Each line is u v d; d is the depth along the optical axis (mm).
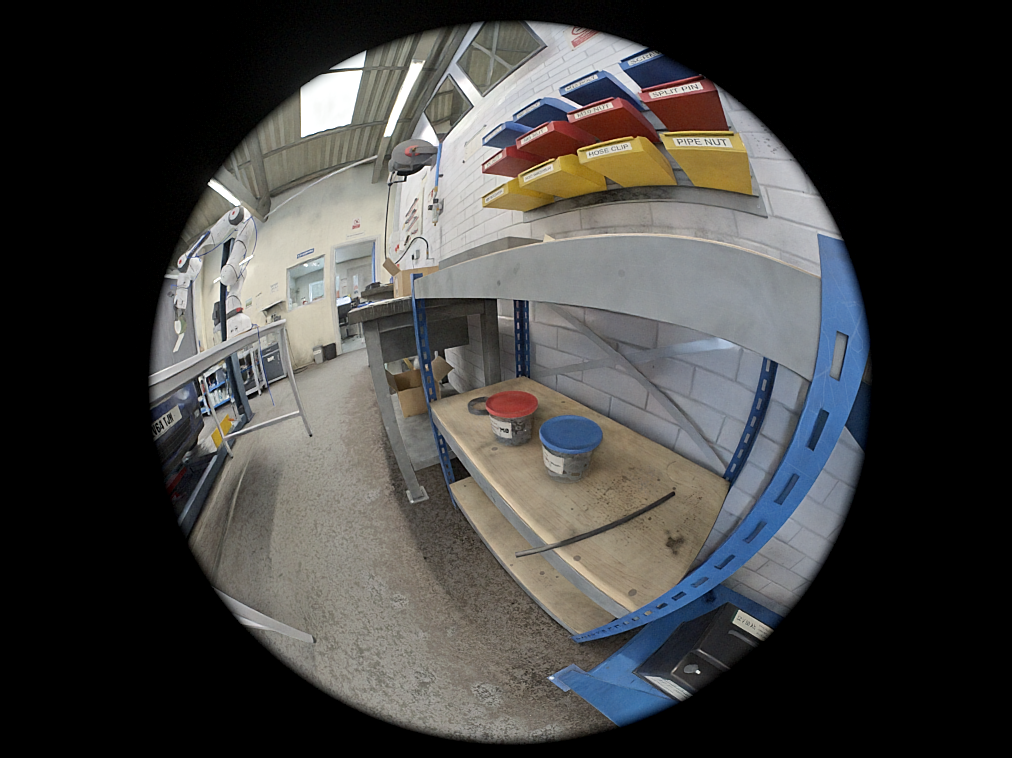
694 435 403
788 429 176
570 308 687
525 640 343
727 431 342
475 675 187
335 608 285
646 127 159
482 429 603
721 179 126
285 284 2484
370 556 600
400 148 951
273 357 2426
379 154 1726
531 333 878
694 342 372
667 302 106
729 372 326
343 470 1046
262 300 2192
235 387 1178
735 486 308
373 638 235
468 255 400
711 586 66
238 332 430
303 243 2407
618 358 556
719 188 160
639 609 137
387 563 593
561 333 749
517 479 439
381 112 1061
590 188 420
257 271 1836
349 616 284
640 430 571
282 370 2611
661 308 110
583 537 295
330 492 870
